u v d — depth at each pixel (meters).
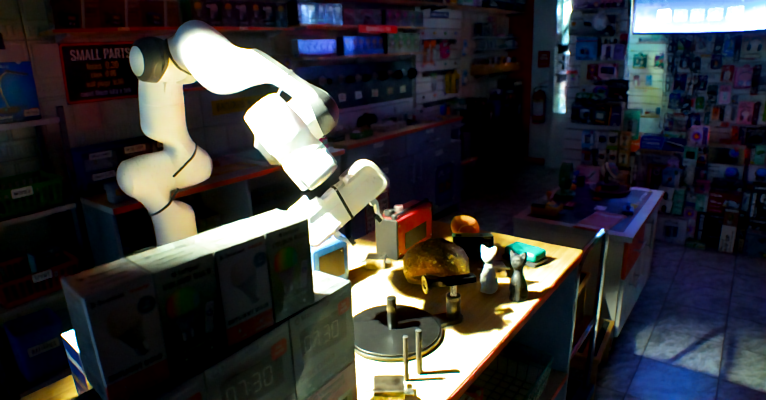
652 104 6.564
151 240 2.473
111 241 2.192
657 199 2.726
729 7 3.606
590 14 4.392
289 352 0.596
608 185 2.849
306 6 3.302
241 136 3.232
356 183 0.937
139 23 2.472
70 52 2.352
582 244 2.377
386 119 4.155
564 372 1.469
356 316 1.045
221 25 2.842
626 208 2.513
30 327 2.230
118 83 2.567
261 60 1.026
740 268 3.186
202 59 1.022
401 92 4.540
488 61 5.573
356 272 1.287
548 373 1.383
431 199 4.197
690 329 2.537
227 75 1.024
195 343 0.497
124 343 0.441
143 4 2.472
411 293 1.162
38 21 2.224
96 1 2.283
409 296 1.149
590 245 1.543
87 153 2.454
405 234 1.357
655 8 3.871
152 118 1.223
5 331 2.133
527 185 5.415
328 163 0.851
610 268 2.318
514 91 6.081
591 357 1.863
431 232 1.485
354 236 3.434
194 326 0.494
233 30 2.932
